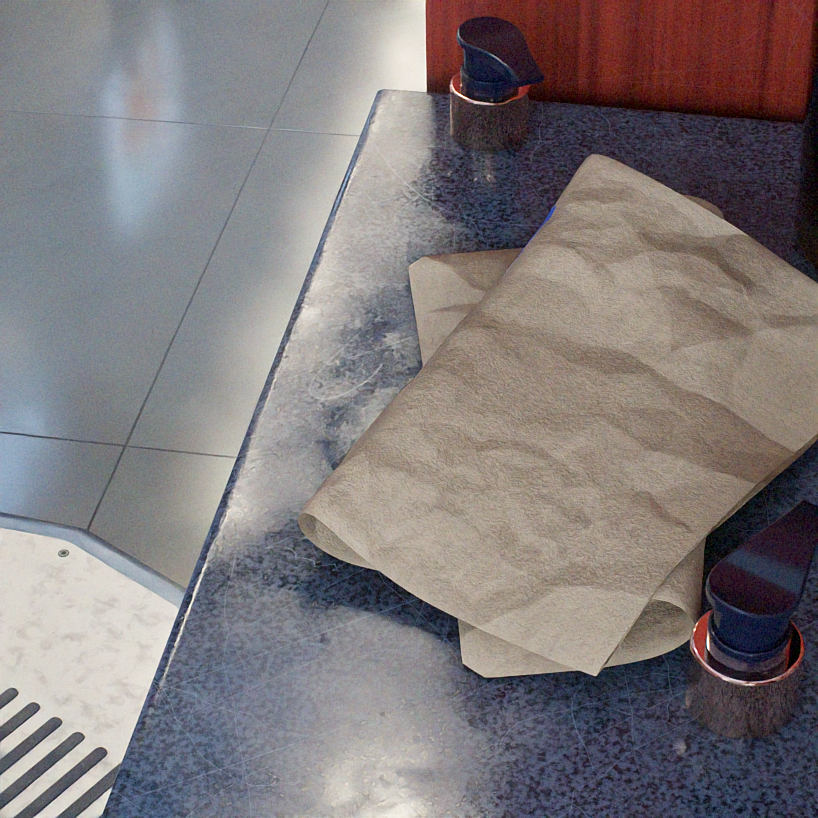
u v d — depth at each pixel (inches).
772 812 18.17
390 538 20.46
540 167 26.92
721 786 18.44
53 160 95.26
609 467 21.07
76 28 105.84
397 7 106.88
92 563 57.96
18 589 57.14
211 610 20.39
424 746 18.91
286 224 90.46
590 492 20.80
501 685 19.51
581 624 19.46
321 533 20.97
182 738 19.03
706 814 18.18
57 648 55.27
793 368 22.88
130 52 103.55
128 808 18.36
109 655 55.03
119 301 86.02
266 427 22.69
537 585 19.98
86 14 107.08
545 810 18.26
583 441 21.41
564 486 20.90
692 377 22.24
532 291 23.36
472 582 20.16
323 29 105.06
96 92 100.33
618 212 24.42
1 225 90.92
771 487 21.73
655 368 22.38
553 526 20.52
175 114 98.40
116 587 57.16
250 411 79.94
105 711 53.39
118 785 18.59
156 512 75.28
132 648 55.23
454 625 20.17
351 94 99.58
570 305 23.21
